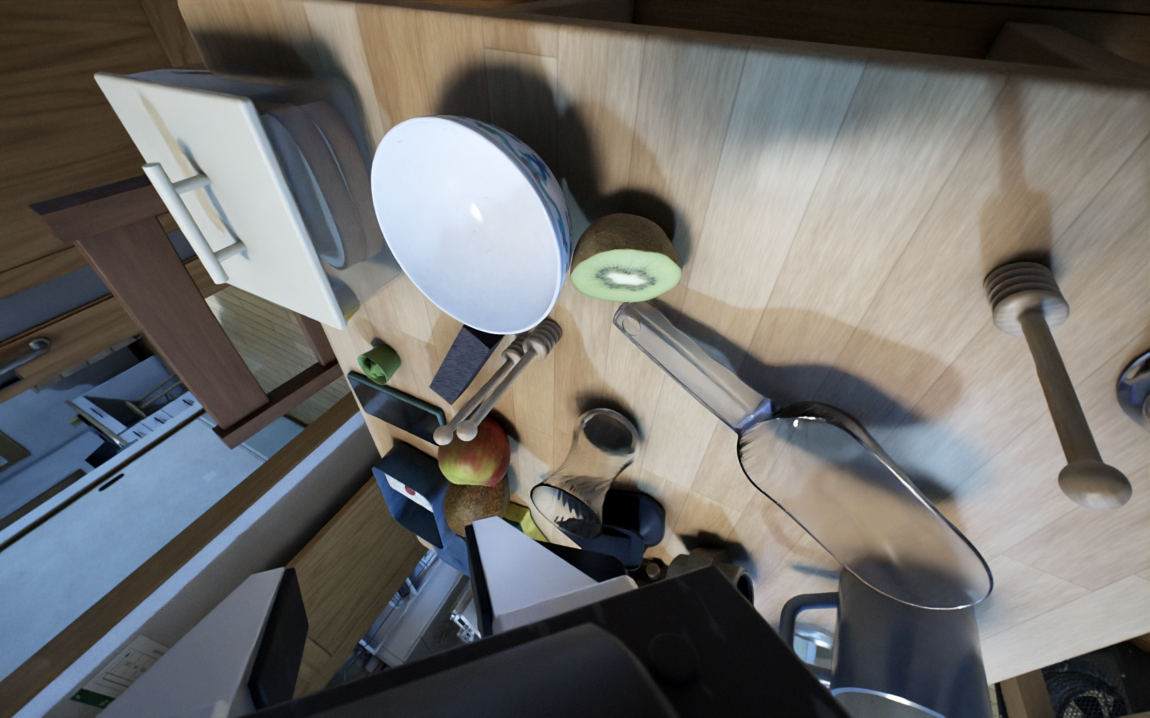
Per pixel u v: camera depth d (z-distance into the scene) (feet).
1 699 4.368
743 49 0.592
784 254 0.724
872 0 2.102
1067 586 0.844
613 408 1.168
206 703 0.227
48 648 4.685
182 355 2.009
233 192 0.923
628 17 2.540
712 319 0.862
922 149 0.565
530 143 0.821
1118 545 0.751
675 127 0.687
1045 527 0.794
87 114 3.497
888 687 0.835
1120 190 0.505
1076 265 0.562
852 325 0.741
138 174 3.889
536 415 1.365
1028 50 1.591
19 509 12.096
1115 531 0.739
